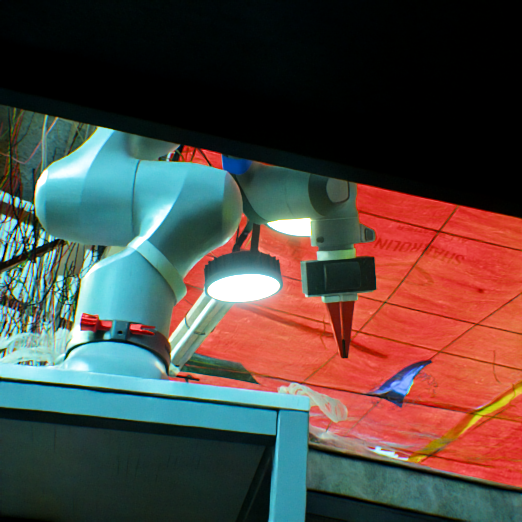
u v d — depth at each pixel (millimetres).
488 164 892
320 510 1389
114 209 1359
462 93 820
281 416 1057
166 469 1219
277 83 822
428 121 850
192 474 1228
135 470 1227
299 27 771
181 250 1341
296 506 1016
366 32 771
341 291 1973
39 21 782
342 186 1912
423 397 5459
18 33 794
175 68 815
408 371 5126
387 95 827
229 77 820
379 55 790
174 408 1048
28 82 814
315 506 1390
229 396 1060
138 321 1272
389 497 1422
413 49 783
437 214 4065
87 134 4023
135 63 813
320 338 4987
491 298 4490
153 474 1235
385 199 3983
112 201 1358
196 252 1364
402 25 763
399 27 765
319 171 870
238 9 759
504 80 806
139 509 1339
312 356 5177
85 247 4260
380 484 1427
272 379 5439
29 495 1316
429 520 1425
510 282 4366
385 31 769
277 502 1015
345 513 1397
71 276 4020
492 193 887
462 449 5927
